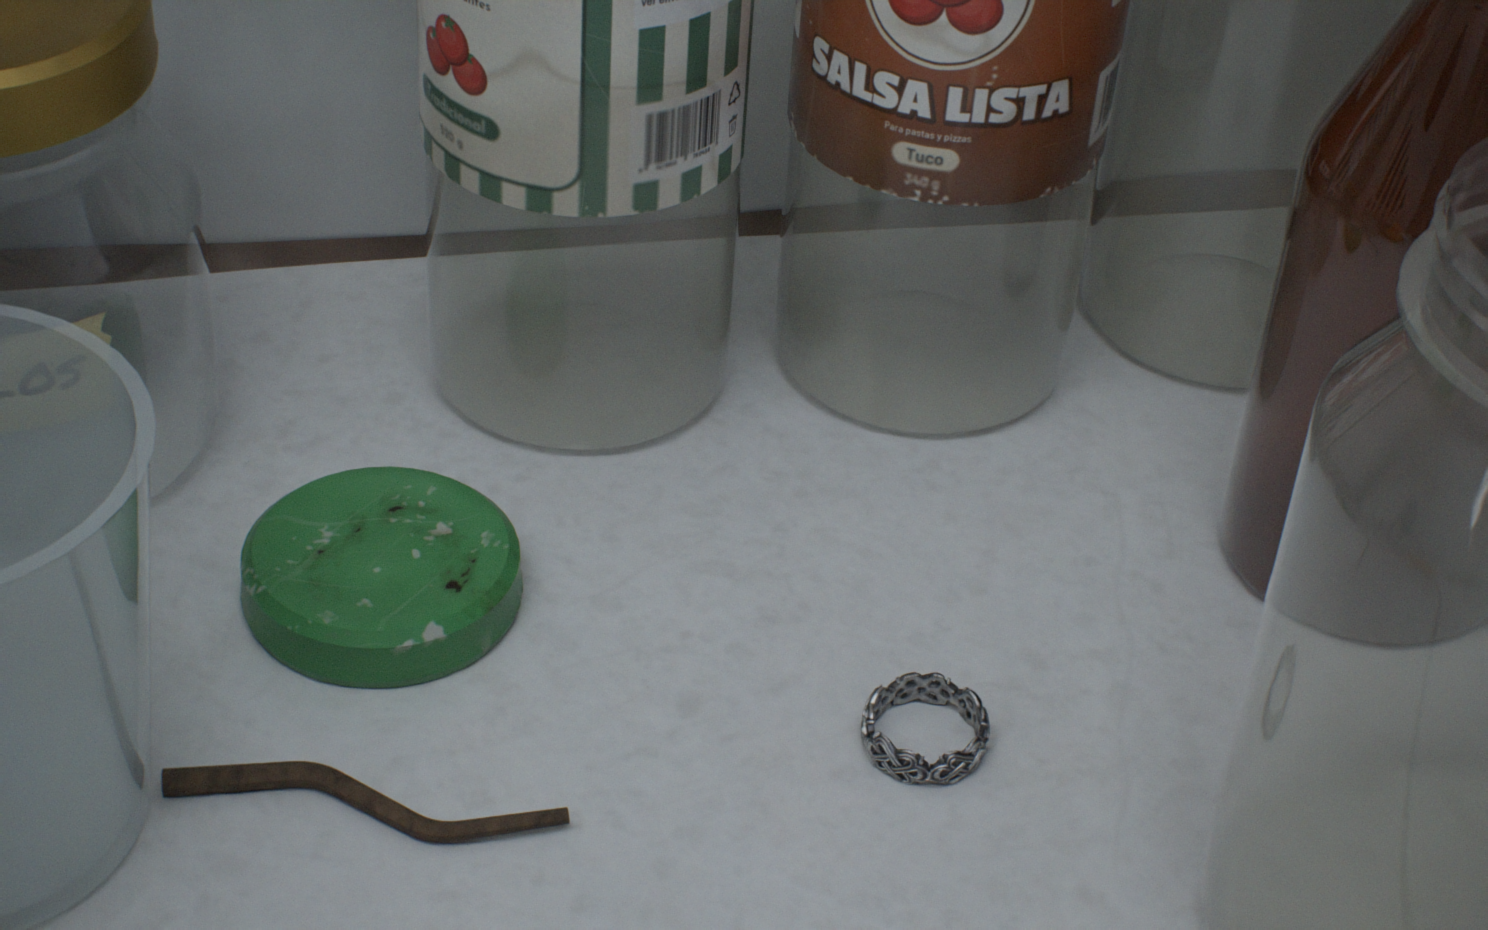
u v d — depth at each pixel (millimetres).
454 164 425
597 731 398
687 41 407
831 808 387
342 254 501
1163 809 392
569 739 396
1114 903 375
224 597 418
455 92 416
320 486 425
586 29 399
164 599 416
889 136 426
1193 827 389
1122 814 390
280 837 375
